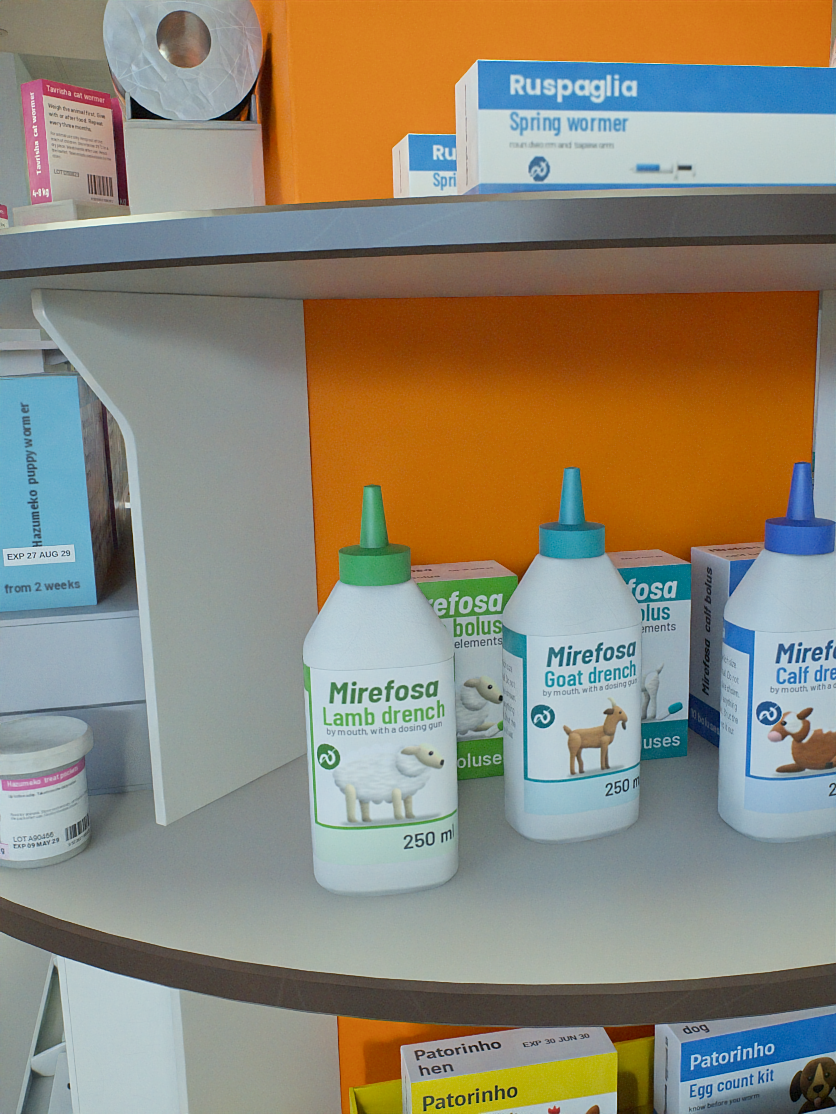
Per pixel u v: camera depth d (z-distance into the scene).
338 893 0.508
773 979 0.435
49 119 0.844
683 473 0.730
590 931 0.471
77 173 0.870
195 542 0.591
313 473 0.677
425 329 0.675
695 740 0.695
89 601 0.635
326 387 0.668
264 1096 0.684
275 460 0.642
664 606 0.646
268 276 0.462
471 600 0.621
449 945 0.463
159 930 0.482
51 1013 0.905
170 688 0.584
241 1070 0.662
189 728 0.599
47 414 0.611
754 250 0.402
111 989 0.669
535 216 0.372
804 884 0.507
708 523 0.741
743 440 0.735
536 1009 0.432
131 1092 0.685
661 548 0.737
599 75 0.432
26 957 0.999
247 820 0.594
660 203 0.371
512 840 0.561
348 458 0.679
